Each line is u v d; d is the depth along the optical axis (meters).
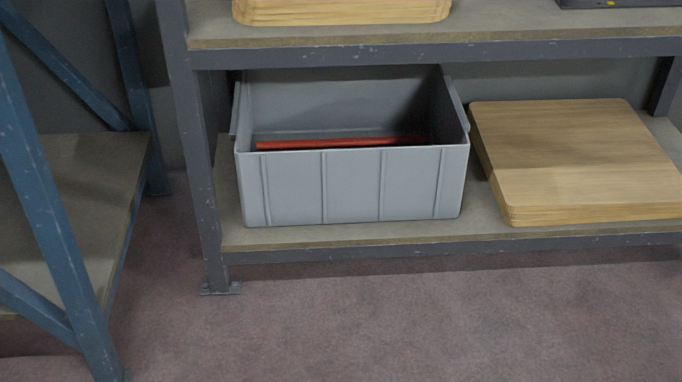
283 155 1.268
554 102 1.685
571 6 1.142
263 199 1.336
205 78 1.619
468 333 1.358
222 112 1.627
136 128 1.581
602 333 1.359
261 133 1.654
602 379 1.272
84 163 1.481
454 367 1.292
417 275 1.485
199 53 1.063
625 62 1.674
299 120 1.641
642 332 1.361
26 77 1.583
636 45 1.111
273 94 1.587
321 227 1.390
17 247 1.269
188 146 1.179
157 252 1.540
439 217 1.403
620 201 1.377
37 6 1.473
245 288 1.453
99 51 1.553
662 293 1.446
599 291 1.450
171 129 1.708
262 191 1.323
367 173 1.312
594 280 1.475
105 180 1.433
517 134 1.570
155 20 1.513
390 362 1.301
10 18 1.387
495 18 1.112
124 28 1.415
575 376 1.277
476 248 1.402
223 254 1.360
